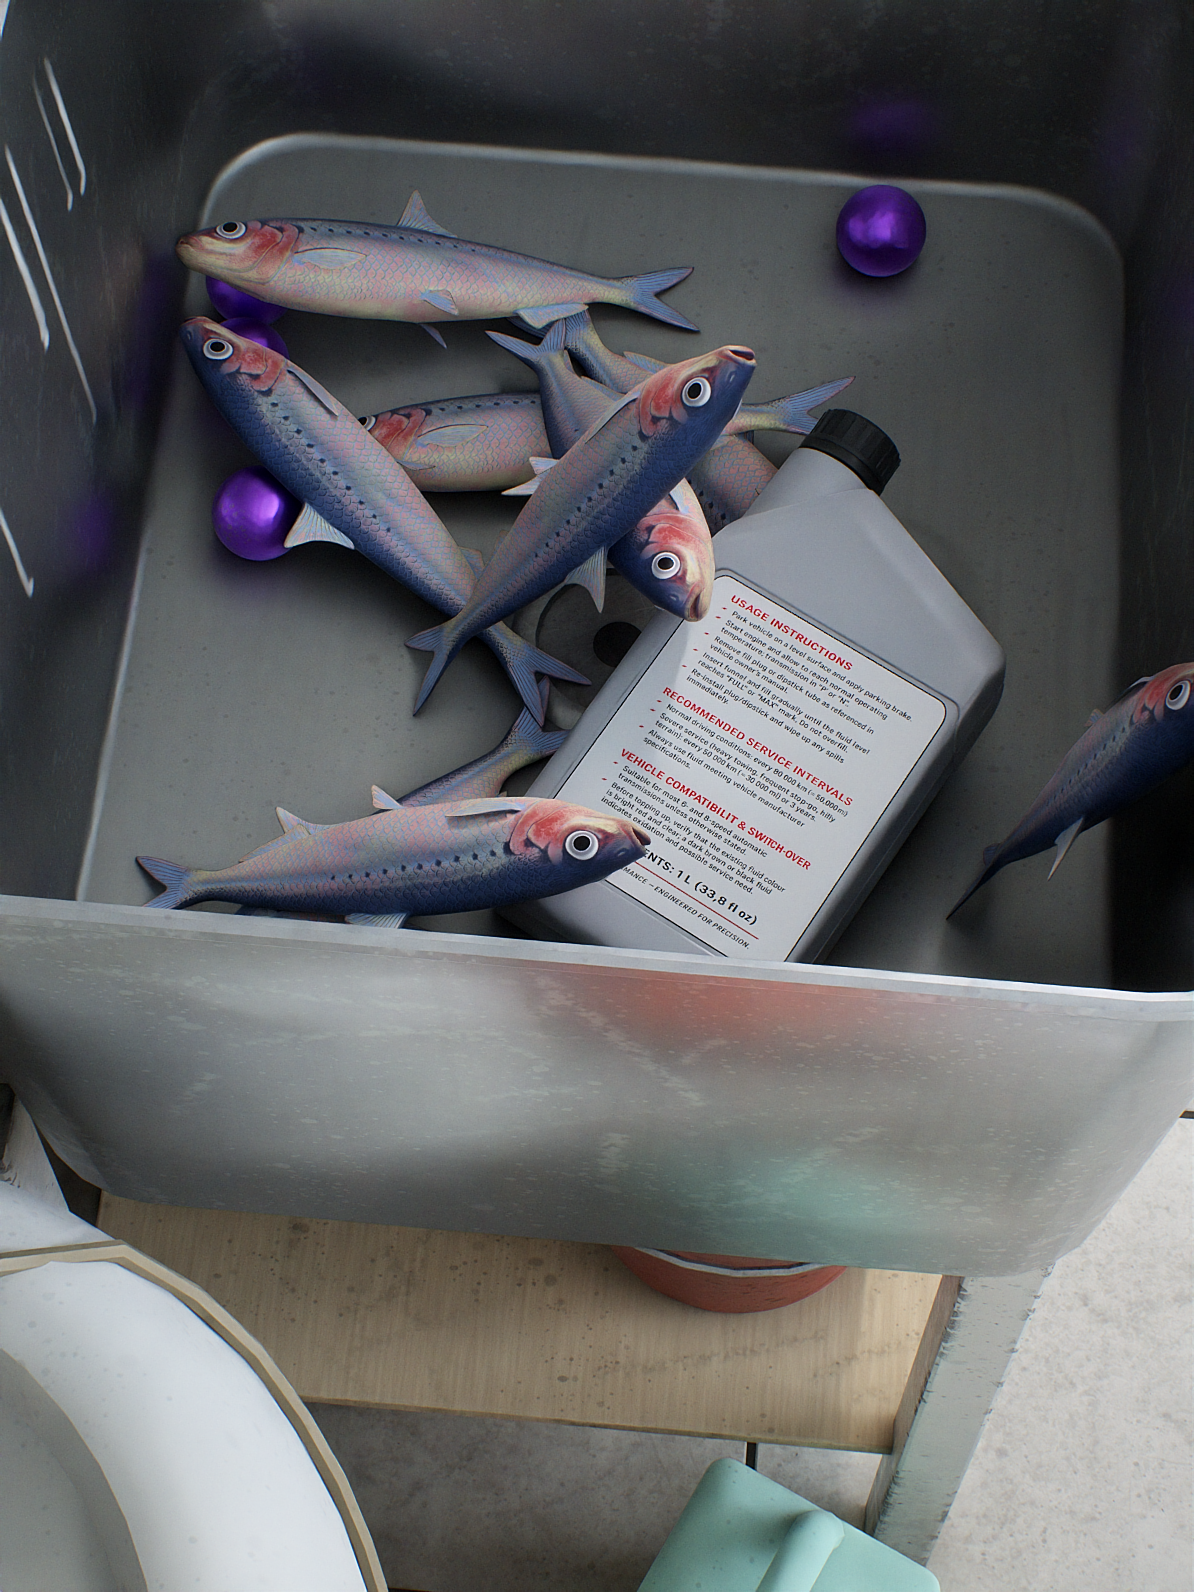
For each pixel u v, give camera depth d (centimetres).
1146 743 114.9
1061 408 145.5
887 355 146.8
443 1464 178.1
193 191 149.0
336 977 101.6
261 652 139.2
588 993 100.8
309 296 141.7
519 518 131.5
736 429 140.0
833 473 133.4
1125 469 143.1
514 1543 176.1
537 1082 109.4
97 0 129.3
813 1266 147.1
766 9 142.5
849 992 98.2
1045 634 139.8
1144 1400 180.1
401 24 145.5
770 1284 157.7
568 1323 164.2
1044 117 146.8
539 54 146.3
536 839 123.3
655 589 127.6
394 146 152.1
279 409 138.4
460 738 137.3
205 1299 108.9
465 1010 103.4
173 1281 108.2
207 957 101.0
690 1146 114.4
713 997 100.1
